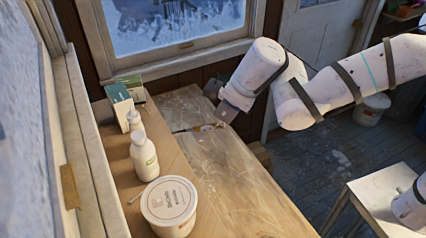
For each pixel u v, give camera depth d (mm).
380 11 2030
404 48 564
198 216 596
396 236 947
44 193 325
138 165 613
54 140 427
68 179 381
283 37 1720
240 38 1623
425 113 2306
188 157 1195
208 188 1082
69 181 378
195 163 1171
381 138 2469
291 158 2317
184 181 563
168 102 1468
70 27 1123
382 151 2357
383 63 583
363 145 2412
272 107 2303
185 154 1207
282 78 729
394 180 1116
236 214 1002
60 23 1033
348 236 1633
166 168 689
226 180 1108
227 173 1132
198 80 1628
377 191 1081
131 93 834
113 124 806
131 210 607
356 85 613
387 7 2034
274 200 1041
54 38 691
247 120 2110
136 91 835
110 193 421
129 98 719
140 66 1412
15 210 399
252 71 727
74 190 368
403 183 1105
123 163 702
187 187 552
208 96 866
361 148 2387
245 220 985
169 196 538
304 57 2089
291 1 1571
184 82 1588
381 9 2046
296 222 976
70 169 393
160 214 511
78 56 1214
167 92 1532
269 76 733
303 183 2138
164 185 556
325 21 1956
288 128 716
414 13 2016
